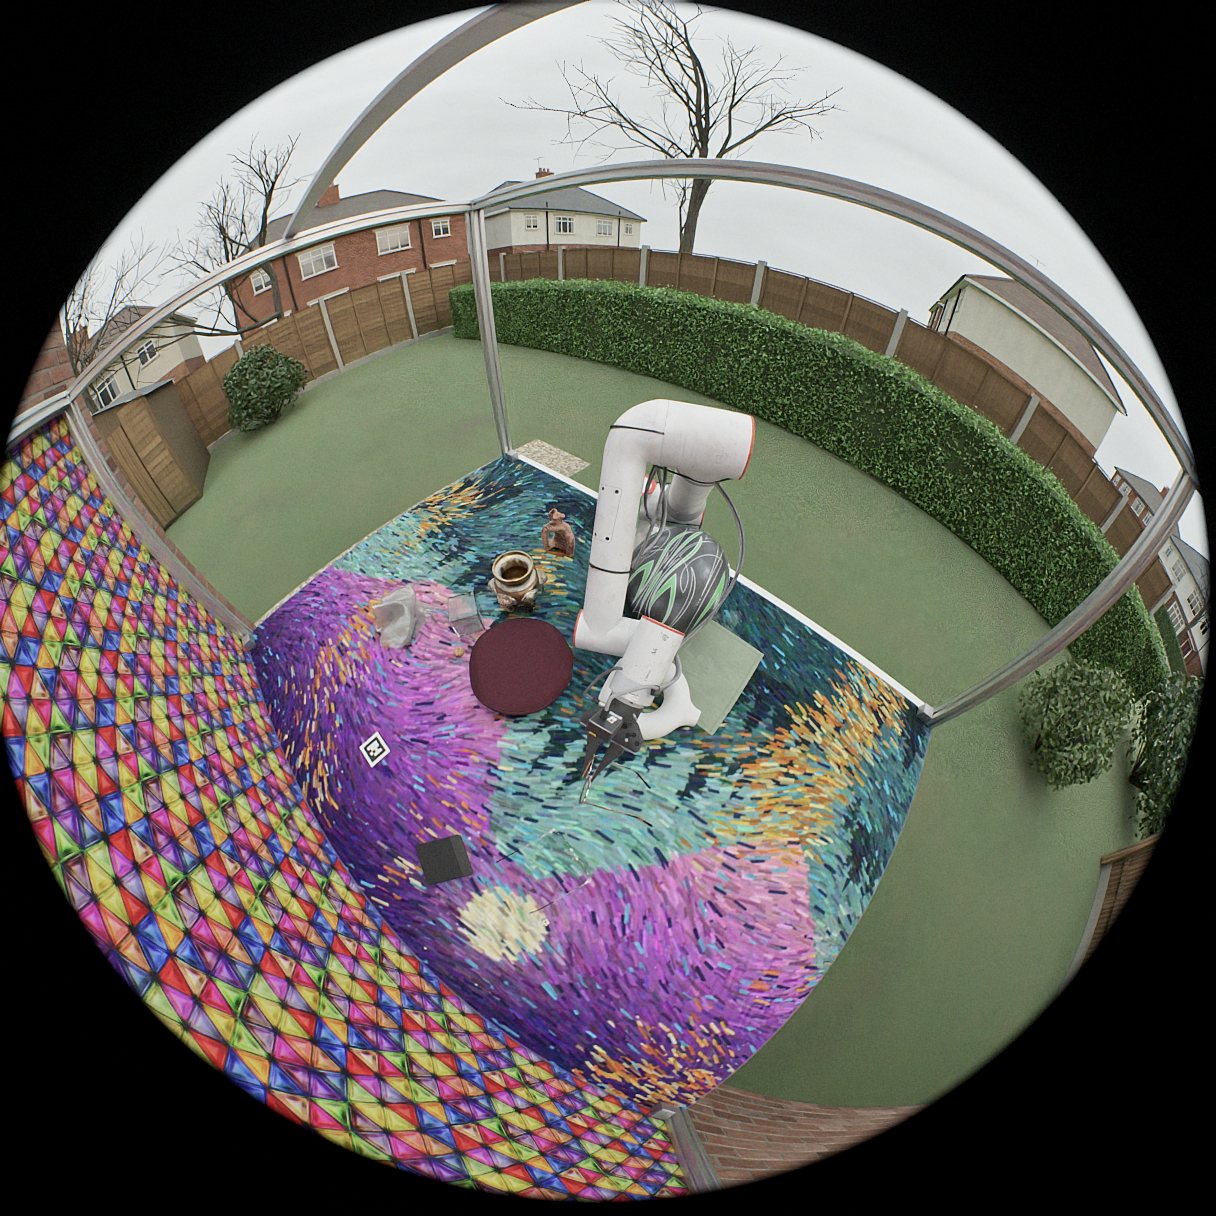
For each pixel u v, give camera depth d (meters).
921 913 0.798
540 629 0.845
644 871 0.575
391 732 0.729
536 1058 0.283
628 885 0.557
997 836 0.900
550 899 0.536
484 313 0.893
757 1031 0.307
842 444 2.963
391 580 1.005
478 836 0.607
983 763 1.210
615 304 3.649
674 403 0.502
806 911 0.486
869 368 2.264
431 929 0.469
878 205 0.184
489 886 0.544
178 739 0.307
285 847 0.403
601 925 0.505
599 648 0.670
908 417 2.254
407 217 0.487
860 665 0.846
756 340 2.851
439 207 0.522
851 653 0.874
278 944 0.197
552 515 0.973
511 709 0.725
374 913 0.460
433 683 0.812
